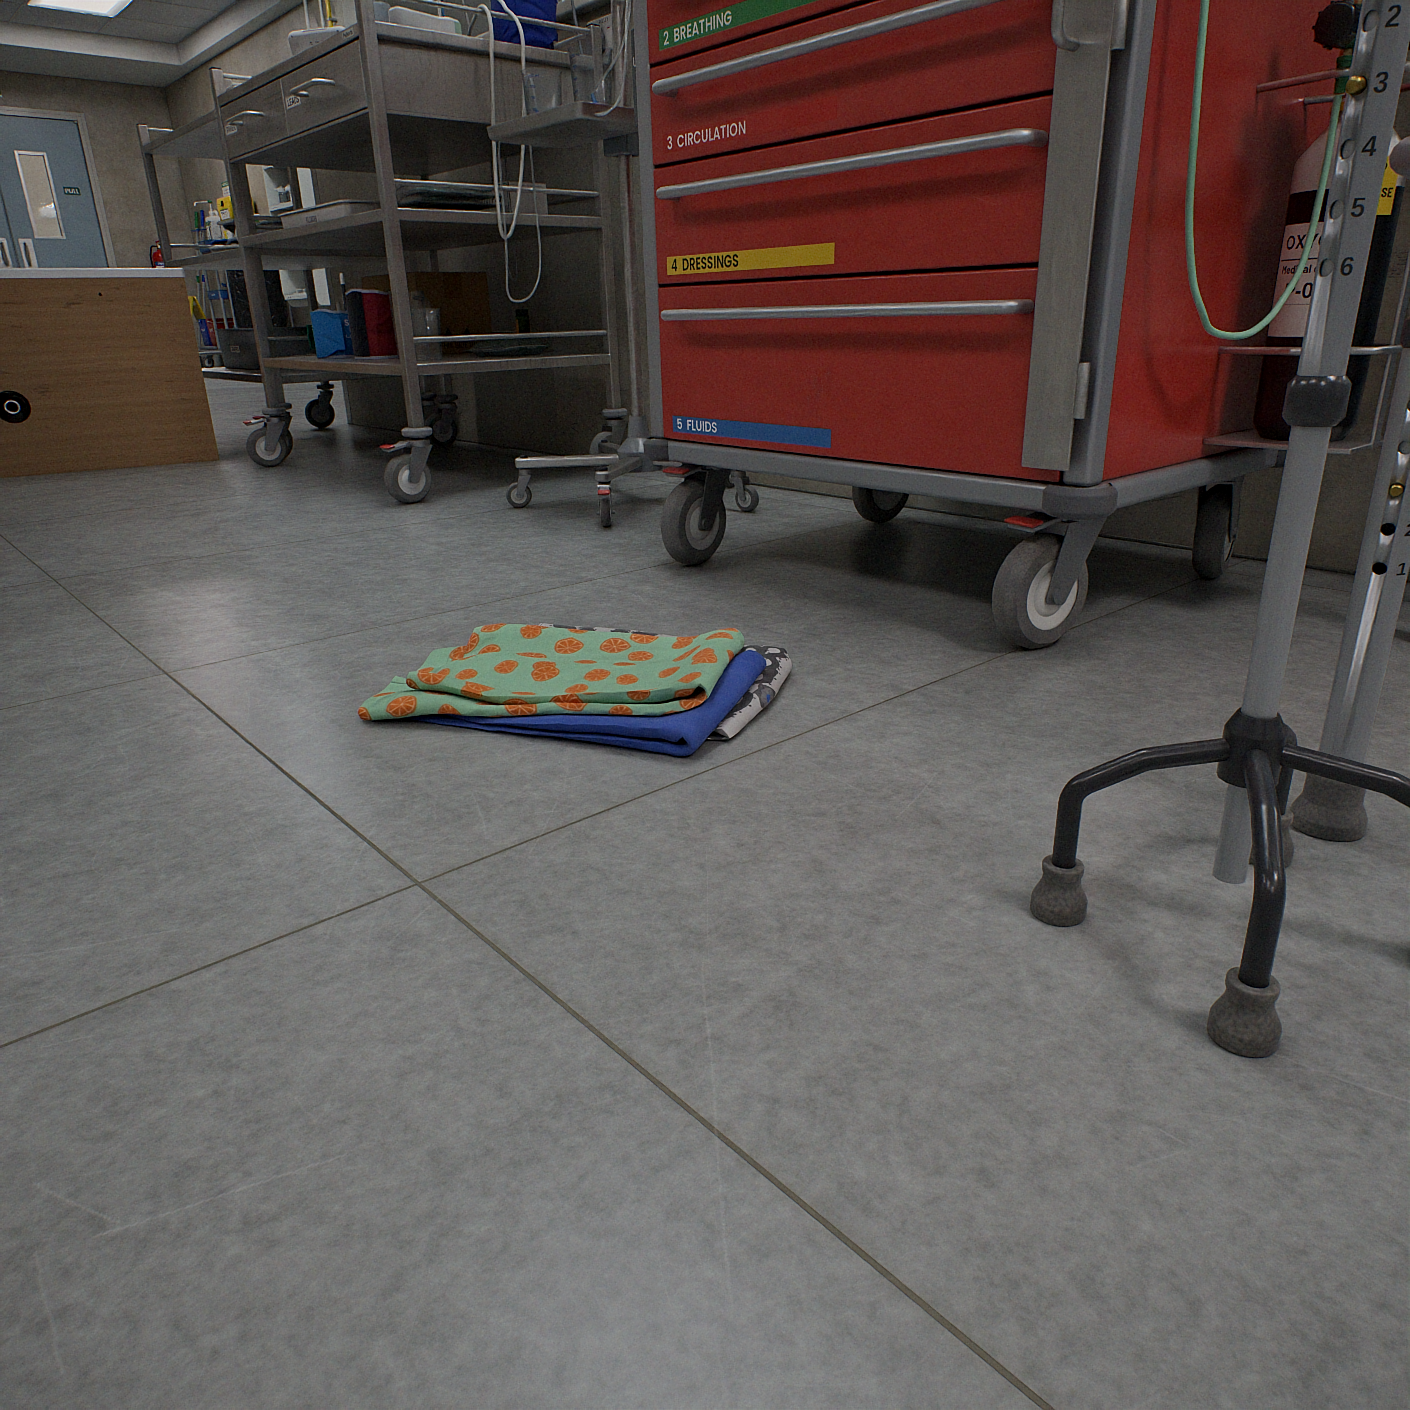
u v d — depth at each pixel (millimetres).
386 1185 443
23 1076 513
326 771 852
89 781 845
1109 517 1615
